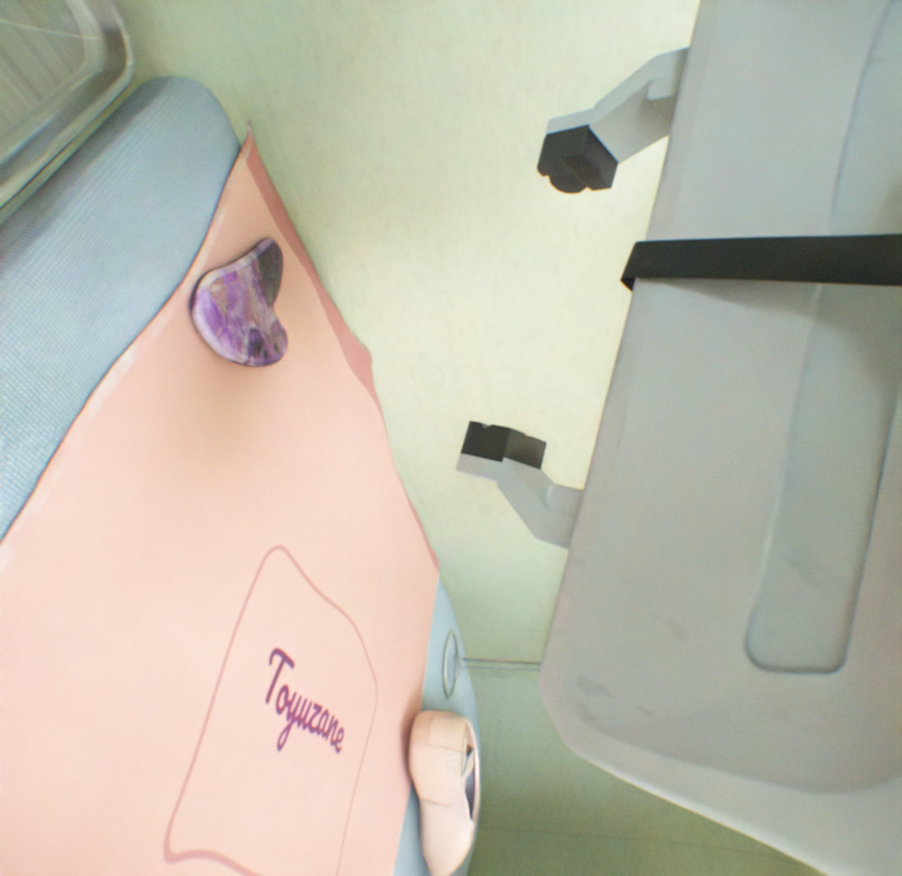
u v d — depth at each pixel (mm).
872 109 114
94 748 194
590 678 120
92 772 194
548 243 369
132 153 221
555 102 305
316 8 280
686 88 140
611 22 273
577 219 355
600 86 296
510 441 161
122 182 215
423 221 365
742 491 111
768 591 106
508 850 884
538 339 430
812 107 119
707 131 133
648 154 321
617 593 121
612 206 346
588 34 278
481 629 876
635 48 281
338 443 397
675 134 139
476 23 279
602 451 131
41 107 211
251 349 282
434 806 511
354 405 425
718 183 128
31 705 173
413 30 284
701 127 134
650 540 119
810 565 103
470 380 470
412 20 281
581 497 140
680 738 104
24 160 194
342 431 404
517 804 920
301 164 344
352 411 422
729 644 106
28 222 187
